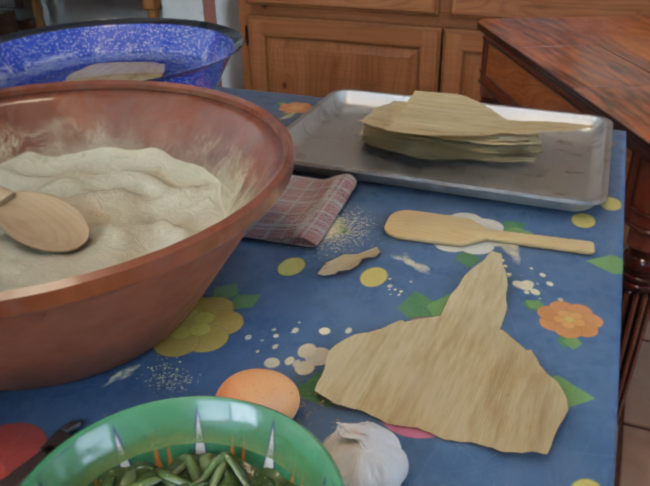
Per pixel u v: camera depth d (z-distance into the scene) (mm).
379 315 568
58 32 1051
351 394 478
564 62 1321
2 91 679
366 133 871
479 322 555
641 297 1080
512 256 648
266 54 2312
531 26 1599
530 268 628
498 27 1590
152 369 511
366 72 2211
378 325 556
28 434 453
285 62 2294
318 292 599
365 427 392
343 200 736
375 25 2135
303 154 867
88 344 445
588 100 1123
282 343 537
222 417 385
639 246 1041
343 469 383
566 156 854
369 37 2153
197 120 664
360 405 471
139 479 366
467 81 2112
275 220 702
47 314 387
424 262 640
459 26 2061
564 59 1340
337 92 1024
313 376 503
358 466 379
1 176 654
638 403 1571
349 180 765
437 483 415
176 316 506
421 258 647
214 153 642
